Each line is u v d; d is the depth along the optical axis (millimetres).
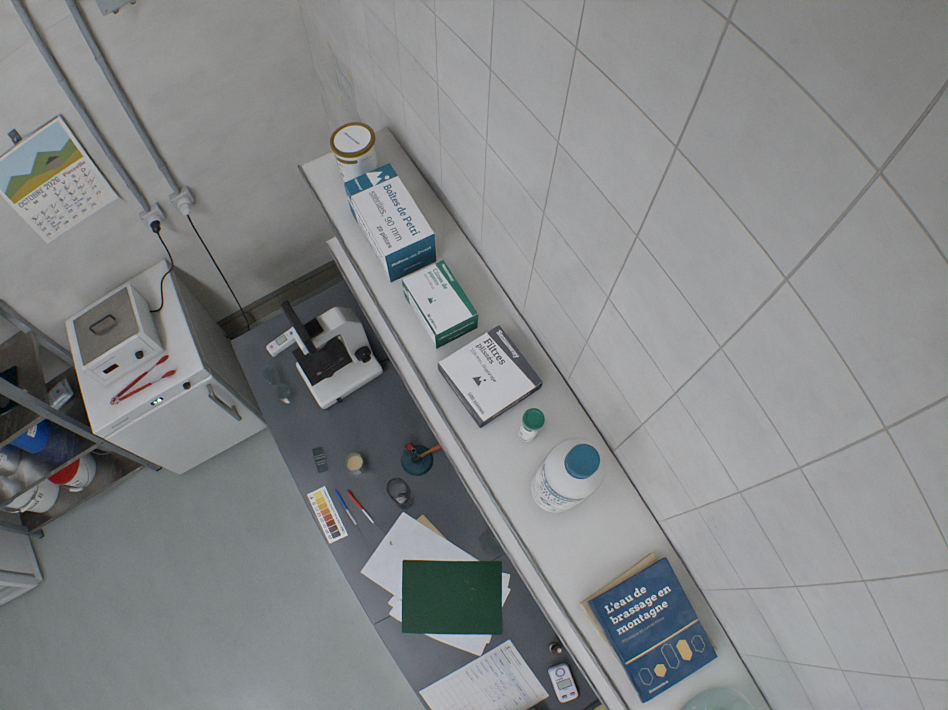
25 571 2206
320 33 1412
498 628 1559
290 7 1450
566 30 528
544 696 1487
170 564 2434
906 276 317
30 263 1623
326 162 1249
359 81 1314
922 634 410
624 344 788
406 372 1415
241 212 2103
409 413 1793
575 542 969
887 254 326
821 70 299
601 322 821
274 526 2522
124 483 2565
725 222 478
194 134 1660
